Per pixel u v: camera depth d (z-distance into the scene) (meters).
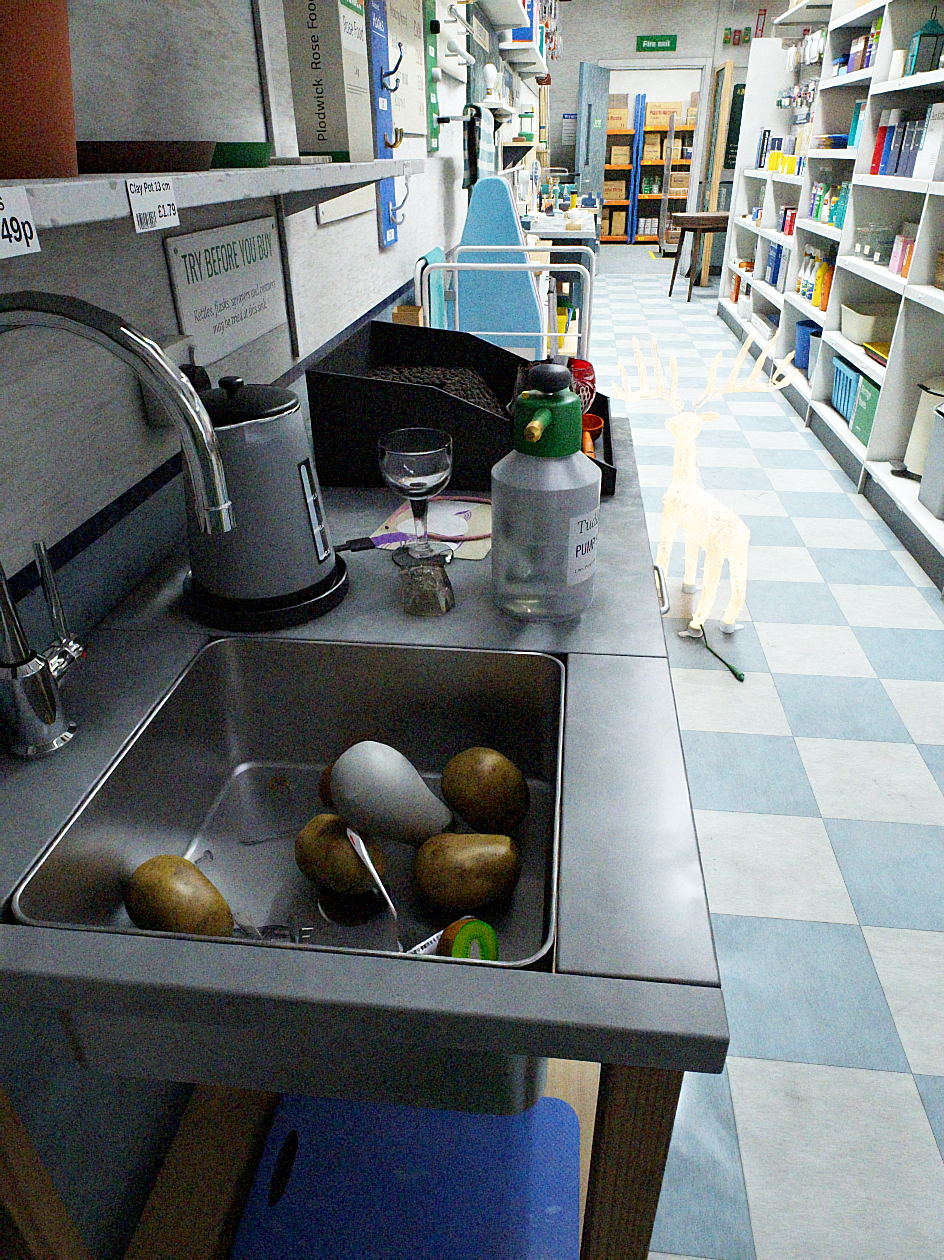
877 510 3.401
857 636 2.546
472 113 2.697
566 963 0.505
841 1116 1.286
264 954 0.512
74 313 0.506
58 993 0.509
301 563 0.857
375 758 0.701
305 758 0.919
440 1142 1.039
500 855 0.724
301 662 0.853
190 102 1.025
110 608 0.900
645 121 12.235
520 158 5.369
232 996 0.491
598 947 0.515
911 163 3.325
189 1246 0.966
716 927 1.600
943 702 2.241
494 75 3.366
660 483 3.721
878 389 3.566
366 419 1.168
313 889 0.769
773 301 5.465
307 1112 1.072
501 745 0.880
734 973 1.511
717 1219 1.164
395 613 0.888
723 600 2.755
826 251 4.883
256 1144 1.065
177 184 0.536
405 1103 0.593
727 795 1.926
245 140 1.196
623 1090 0.504
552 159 9.333
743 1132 1.267
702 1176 1.213
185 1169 1.040
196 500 0.563
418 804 0.727
